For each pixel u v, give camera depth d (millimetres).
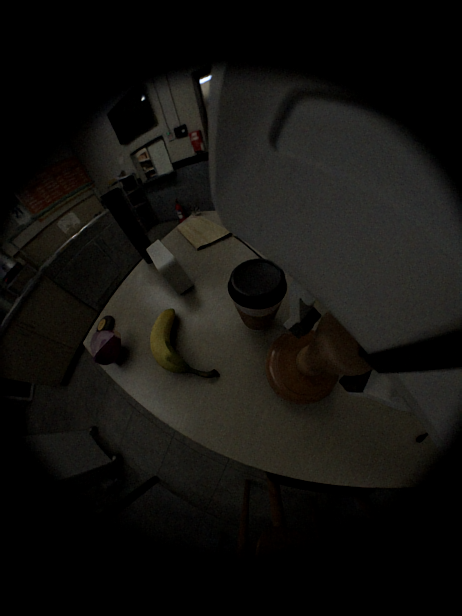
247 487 450
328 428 135
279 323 227
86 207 1002
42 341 669
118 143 1061
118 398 831
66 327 898
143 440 663
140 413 769
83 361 1042
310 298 58
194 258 349
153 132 975
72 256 835
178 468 565
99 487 329
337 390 159
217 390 185
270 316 164
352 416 135
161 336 205
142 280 341
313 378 134
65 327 887
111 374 211
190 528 327
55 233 793
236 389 183
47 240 738
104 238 1067
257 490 468
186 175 1570
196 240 378
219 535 303
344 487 198
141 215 2208
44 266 597
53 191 1093
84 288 1014
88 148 1033
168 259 222
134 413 769
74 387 887
